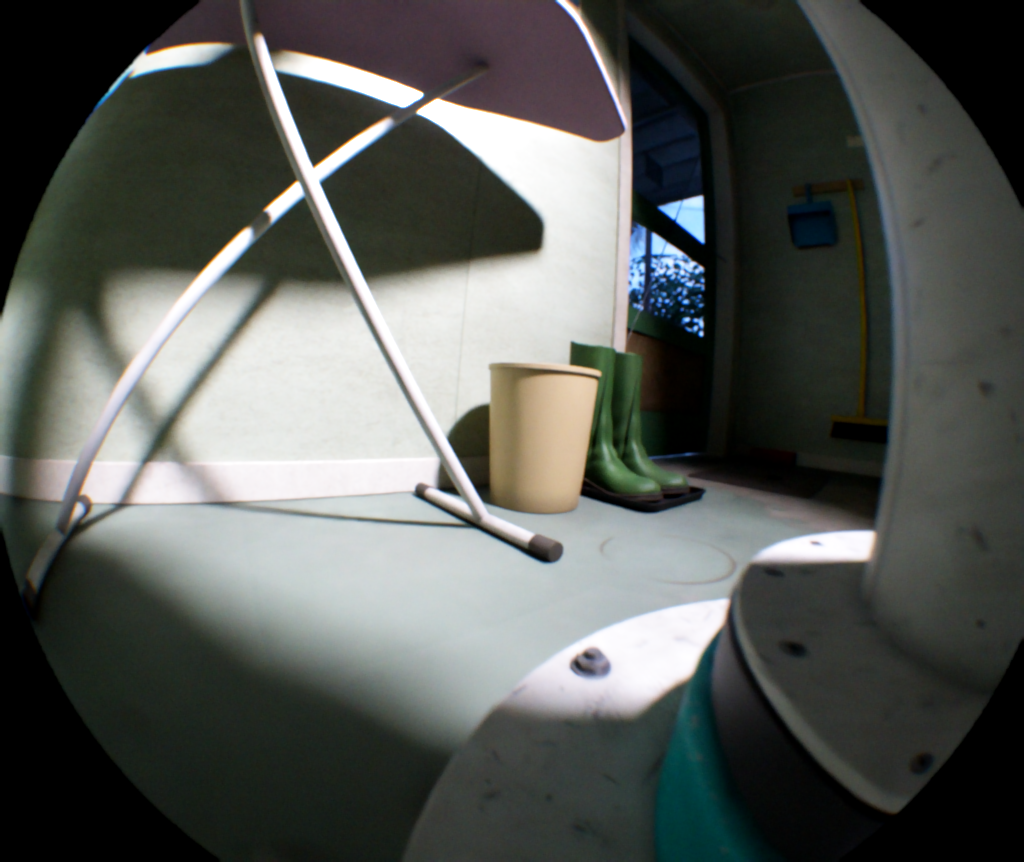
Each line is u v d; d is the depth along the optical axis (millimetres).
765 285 1816
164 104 357
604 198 1123
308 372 653
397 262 739
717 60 1569
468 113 787
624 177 1163
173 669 183
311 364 655
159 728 123
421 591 390
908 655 75
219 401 554
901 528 98
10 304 184
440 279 806
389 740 188
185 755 115
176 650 204
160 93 336
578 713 177
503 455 733
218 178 488
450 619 342
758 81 1638
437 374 828
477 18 450
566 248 1036
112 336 414
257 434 603
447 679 256
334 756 164
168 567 318
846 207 1439
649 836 97
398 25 451
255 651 239
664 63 1487
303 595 341
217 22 274
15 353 239
